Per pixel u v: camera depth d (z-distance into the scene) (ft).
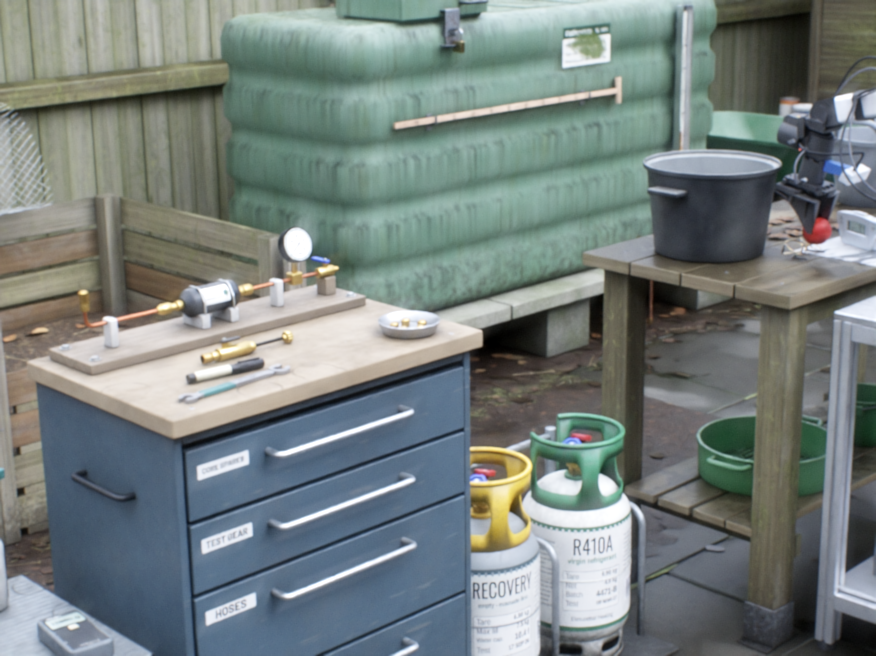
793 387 10.586
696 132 19.037
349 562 8.537
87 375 8.146
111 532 8.184
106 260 16.655
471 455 10.364
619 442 10.527
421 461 8.778
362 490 8.500
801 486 11.508
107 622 8.418
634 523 11.979
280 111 16.034
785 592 11.038
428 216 16.174
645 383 16.798
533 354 17.876
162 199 17.903
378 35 15.267
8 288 16.081
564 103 17.270
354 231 15.679
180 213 15.803
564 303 17.422
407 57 15.522
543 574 10.652
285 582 8.236
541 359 17.690
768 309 10.487
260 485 7.984
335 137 15.523
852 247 11.461
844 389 10.455
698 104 19.033
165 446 7.617
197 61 17.857
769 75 25.733
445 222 16.340
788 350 10.453
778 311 10.431
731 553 12.611
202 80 17.779
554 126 17.337
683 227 11.029
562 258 17.754
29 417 12.944
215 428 7.735
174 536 7.728
